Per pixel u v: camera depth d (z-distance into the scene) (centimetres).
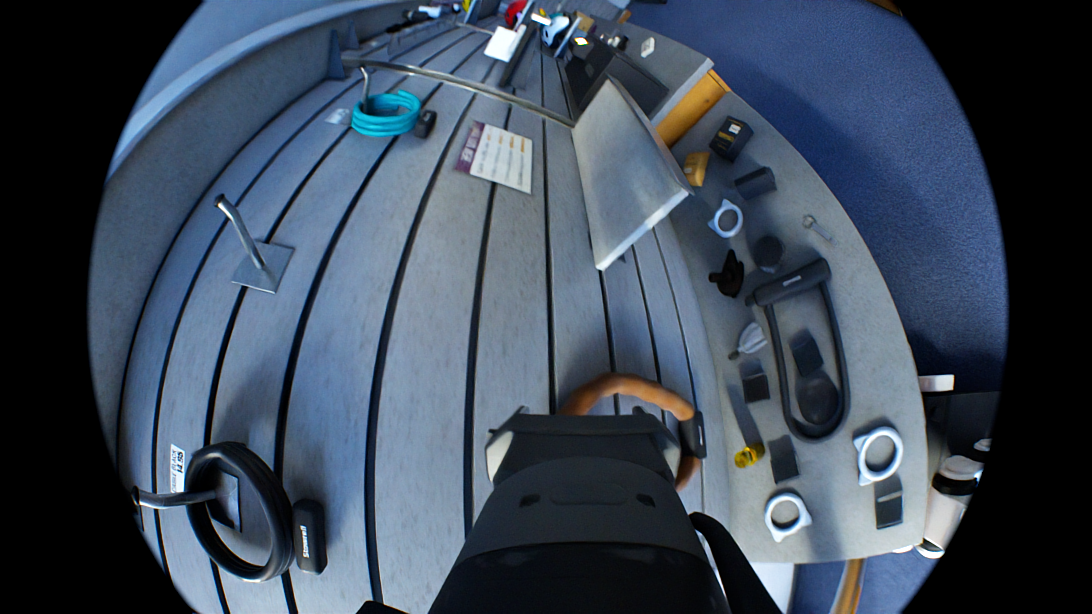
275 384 17.4
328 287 24.1
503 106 58.1
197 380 11.4
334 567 12.7
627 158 41.4
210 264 15.5
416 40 61.2
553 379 34.1
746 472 38.3
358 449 19.8
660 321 48.4
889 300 19.7
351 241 27.4
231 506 9.0
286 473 14.7
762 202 45.2
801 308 36.1
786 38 69.6
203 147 11.7
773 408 37.6
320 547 11.8
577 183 55.2
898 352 17.3
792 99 81.6
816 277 31.5
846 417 23.4
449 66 58.6
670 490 7.8
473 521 22.1
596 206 48.2
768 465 34.7
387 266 28.8
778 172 40.9
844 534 15.5
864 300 24.3
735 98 49.5
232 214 12.5
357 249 27.5
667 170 32.4
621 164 42.8
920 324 33.1
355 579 13.1
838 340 27.3
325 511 15.2
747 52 101.7
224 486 9.4
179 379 9.6
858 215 60.1
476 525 7.1
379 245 29.2
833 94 56.8
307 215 25.2
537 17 44.1
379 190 32.0
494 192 43.9
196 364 11.8
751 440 39.8
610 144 47.1
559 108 73.6
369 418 22.5
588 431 14.4
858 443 20.1
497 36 64.8
